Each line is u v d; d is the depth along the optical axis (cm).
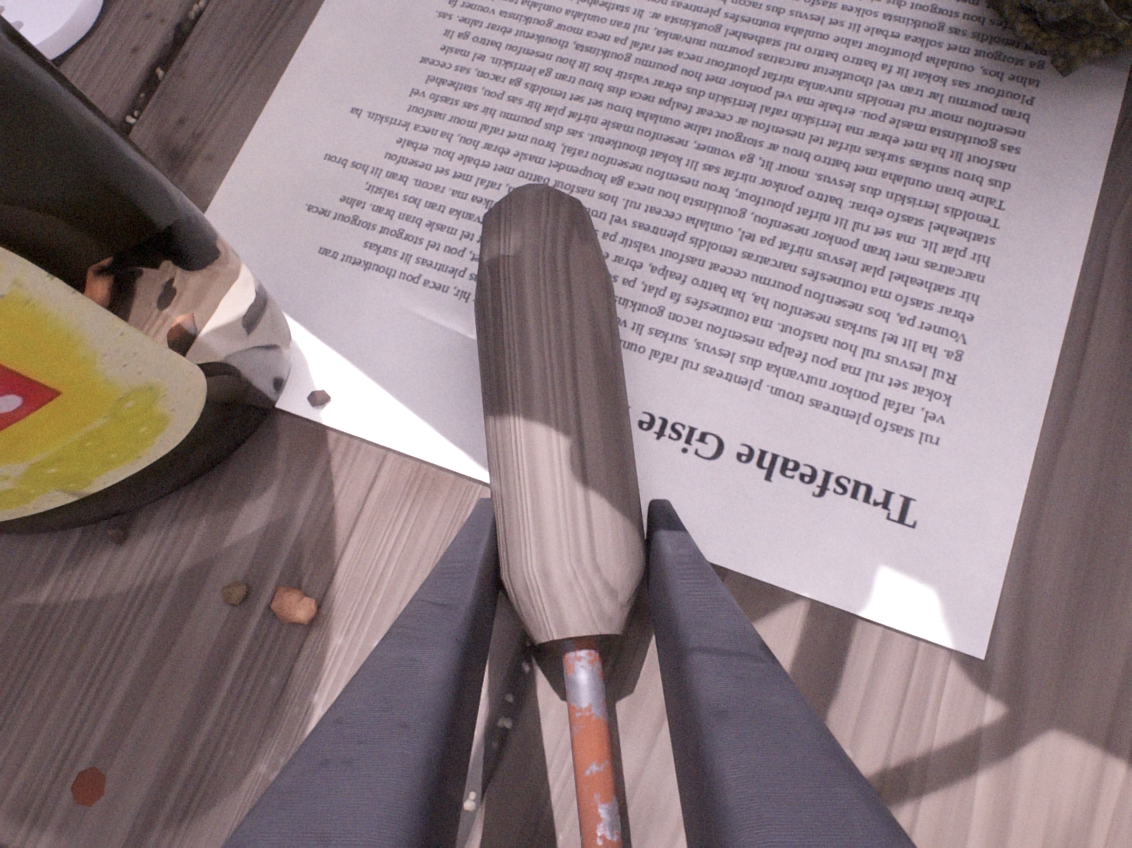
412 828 7.4
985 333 16.1
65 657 16.2
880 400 15.9
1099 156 17.0
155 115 20.1
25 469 13.0
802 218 17.3
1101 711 14.0
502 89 19.1
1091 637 14.4
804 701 9.1
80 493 14.5
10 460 12.6
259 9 20.8
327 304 17.8
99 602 16.5
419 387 17.0
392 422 16.8
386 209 18.4
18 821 15.4
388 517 16.4
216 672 15.8
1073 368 15.9
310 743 8.3
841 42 18.5
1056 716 14.1
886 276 16.7
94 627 16.4
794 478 15.7
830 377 16.2
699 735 8.8
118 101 20.5
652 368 16.6
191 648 16.0
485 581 12.4
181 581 16.5
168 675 15.9
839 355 16.3
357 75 19.6
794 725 8.6
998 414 15.6
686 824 9.4
